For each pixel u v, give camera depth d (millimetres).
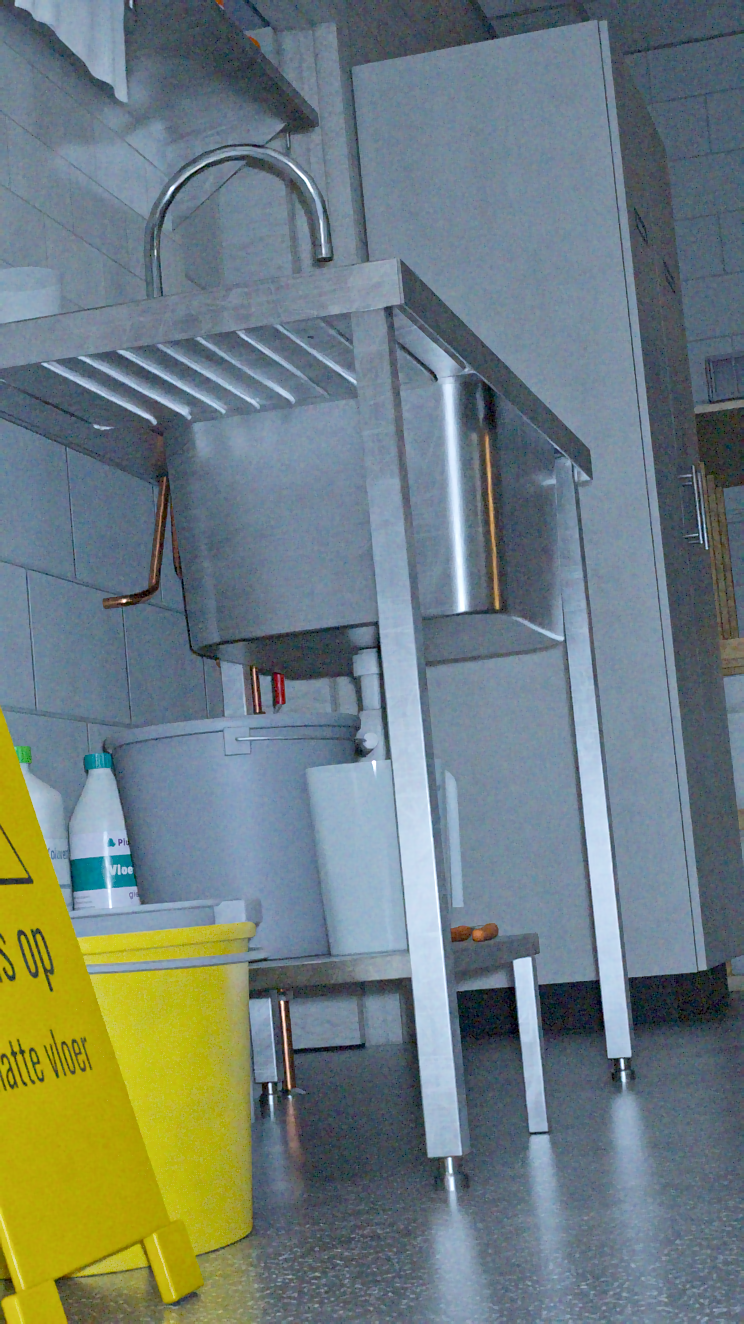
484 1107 2873
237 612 2767
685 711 4386
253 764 2315
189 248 3450
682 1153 2209
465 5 5951
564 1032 4220
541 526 2984
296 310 2191
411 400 2718
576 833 4337
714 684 4944
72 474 2878
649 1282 1517
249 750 2304
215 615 2776
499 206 4485
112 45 2654
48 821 2326
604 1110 2698
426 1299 1529
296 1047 4325
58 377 2495
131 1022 1790
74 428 2765
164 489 3037
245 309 2206
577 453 3085
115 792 2594
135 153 3243
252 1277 1688
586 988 4309
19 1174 1443
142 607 3069
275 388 2624
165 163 3369
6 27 2824
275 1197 2152
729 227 6379
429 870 2115
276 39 4546
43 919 1633
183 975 1831
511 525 2786
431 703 4438
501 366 2613
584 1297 1483
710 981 4780
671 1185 1986
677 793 4290
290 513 2754
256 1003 3230
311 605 2742
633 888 4298
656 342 4635
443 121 4532
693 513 4935
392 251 4539
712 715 4835
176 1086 1815
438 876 2118
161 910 1913
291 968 2145
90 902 2561
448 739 4422
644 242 4635
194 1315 1547
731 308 6358
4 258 2733
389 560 2152
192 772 2319
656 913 4282
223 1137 1864
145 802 2354
